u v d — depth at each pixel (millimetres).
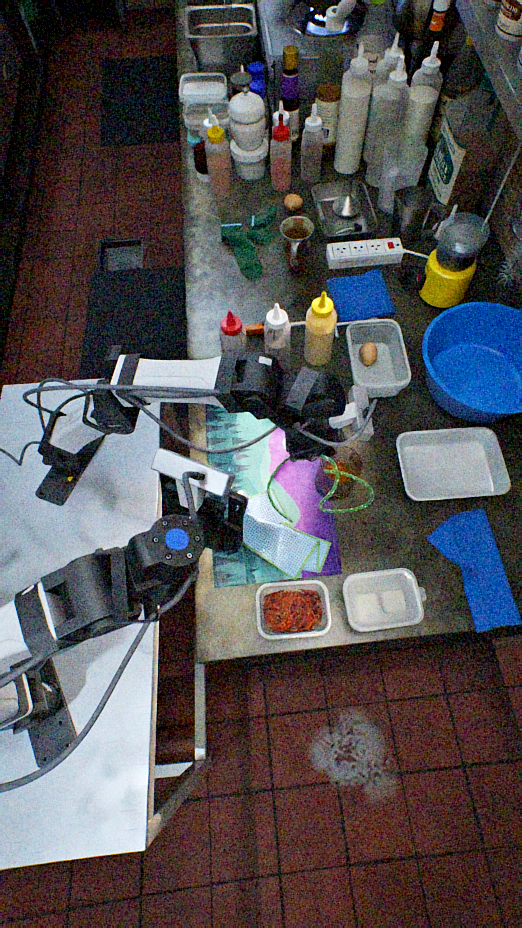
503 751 1455
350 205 1327
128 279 2308
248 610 888
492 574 910
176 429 1331
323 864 1344
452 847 1359
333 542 939
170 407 1224
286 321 998
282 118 1237
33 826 768
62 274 2331
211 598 898
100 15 3348
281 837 1370
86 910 1312
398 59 1222
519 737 1470
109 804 777
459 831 1373
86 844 757
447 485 991
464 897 1315
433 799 1405
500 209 1278
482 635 1132
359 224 1298
